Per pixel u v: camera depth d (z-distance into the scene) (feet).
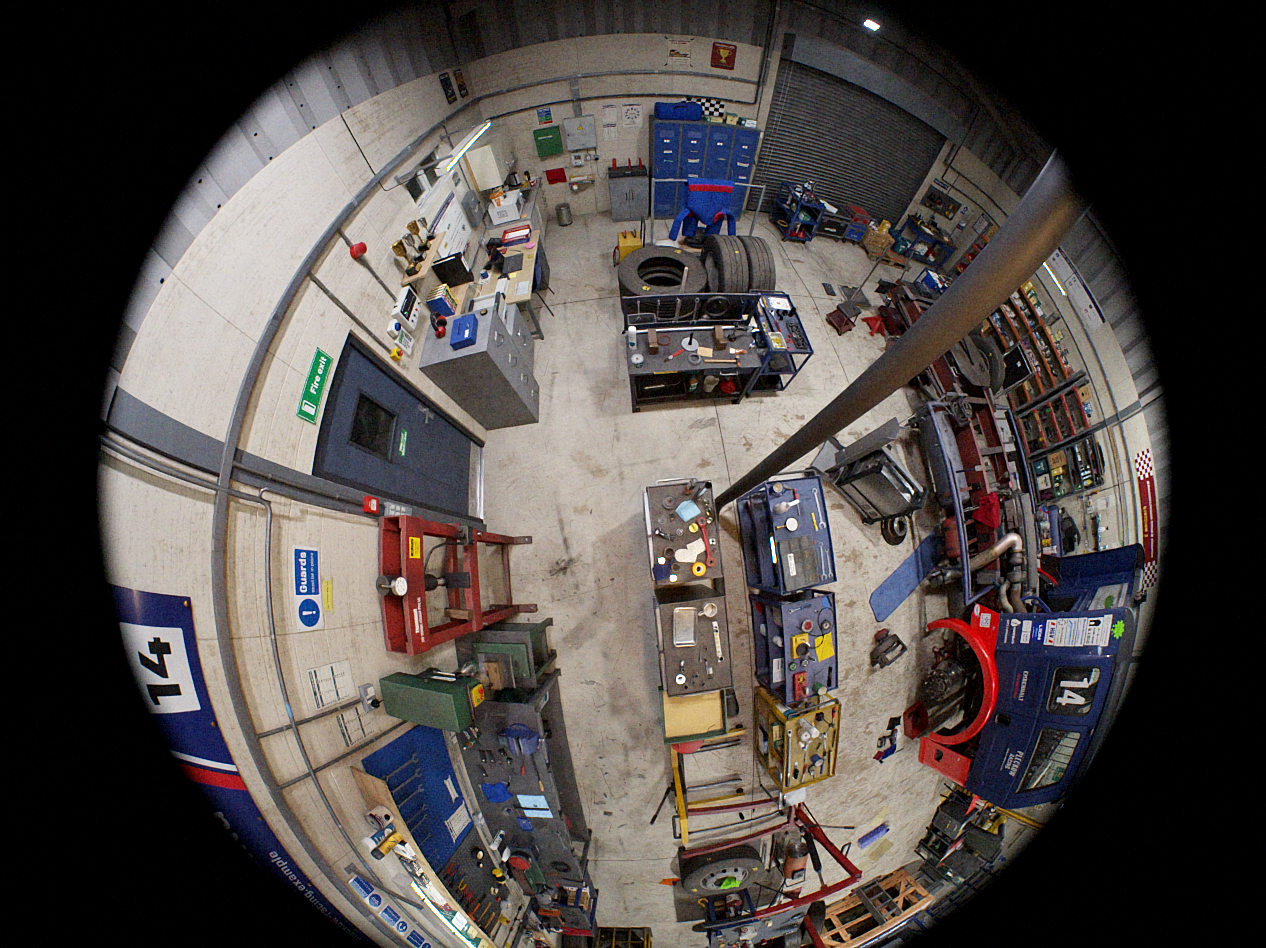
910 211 10.703
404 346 5.775
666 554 6.392
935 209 9.485
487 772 5.370
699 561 6.338
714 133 8.339
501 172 7.962
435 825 3.143
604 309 11.890
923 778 6.262
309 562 3.106
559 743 7.600
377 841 1.463
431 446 7.424
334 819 1.231
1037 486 9.031
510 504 10.056
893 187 9.646
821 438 3.268
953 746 5.449
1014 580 4.999
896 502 7.522
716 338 8.341
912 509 7.134
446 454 8.175
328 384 3.701
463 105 5.131
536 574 9.502
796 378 10.961
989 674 4.126
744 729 7.654
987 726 3.488
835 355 11.242
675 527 6.519
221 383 1.514
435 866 2.240
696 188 7.790
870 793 6.598
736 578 9.330
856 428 10.436
